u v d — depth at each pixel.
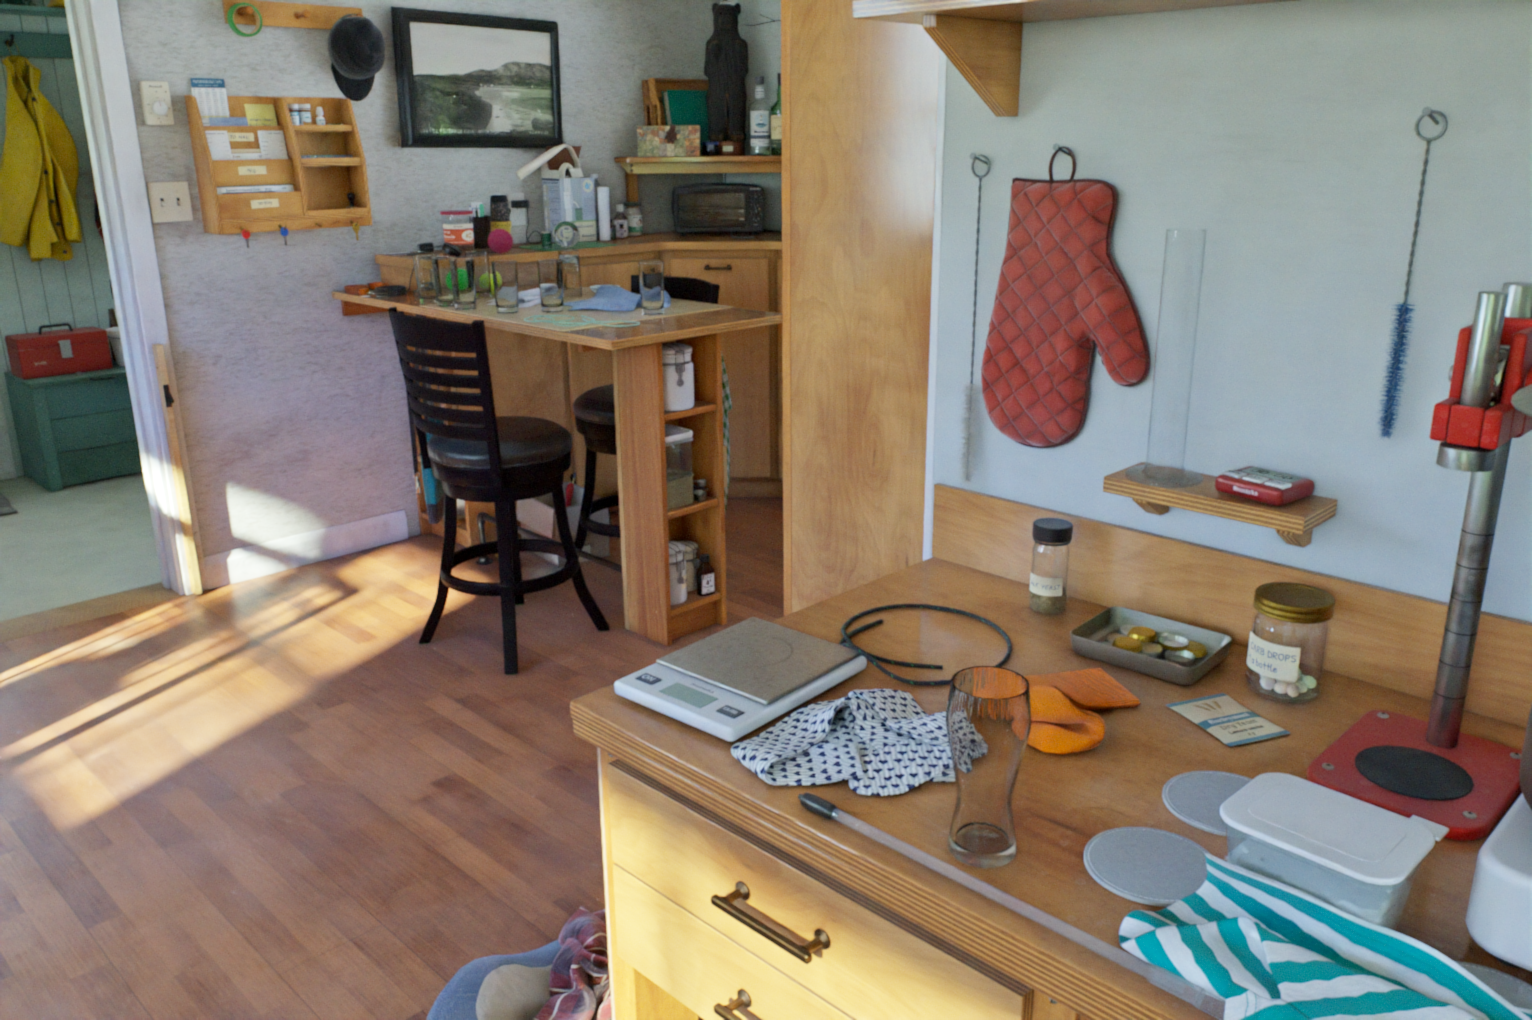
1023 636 1.329
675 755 1.079
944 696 1.188
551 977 1.896
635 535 3.413
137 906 2.279
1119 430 1.361
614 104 4.644
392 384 4.217
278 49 3.715
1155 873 0.896
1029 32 1.334
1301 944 0.814
